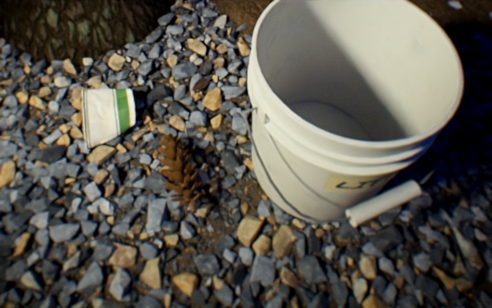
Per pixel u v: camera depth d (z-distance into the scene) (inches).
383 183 19.58
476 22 33.28
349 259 22.34
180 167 23.86
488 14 33.89
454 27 32.84
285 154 18.86
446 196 24.43
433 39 19.32
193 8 34.70
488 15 33.83
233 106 28.45
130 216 23.61
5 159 25.92
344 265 22.14
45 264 22.13
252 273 21.72
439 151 26.14
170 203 24.30
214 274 21.92
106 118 27.19
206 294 21.29
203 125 27.61
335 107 27.92
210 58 31.33
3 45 32.21
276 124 17.29
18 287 21.66
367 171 16.93
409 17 20.27
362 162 16.17
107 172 25.36
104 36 30.96
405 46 21.20
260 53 20.92
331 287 21.69
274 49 22.71
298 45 23.90
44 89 29.32
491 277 21.64
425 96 20.13
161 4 33.68
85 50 30.85
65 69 30.87
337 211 21.72
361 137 26.49
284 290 21.28
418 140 15.40
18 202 24.19
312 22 22.80
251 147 26.42
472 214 23.68
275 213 24.01
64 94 29.36
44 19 29.55
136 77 30.30
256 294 21.21
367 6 21.52
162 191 24.79
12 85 29.64
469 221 23.76
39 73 30.40
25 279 21.49
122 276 21.67
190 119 27.63
